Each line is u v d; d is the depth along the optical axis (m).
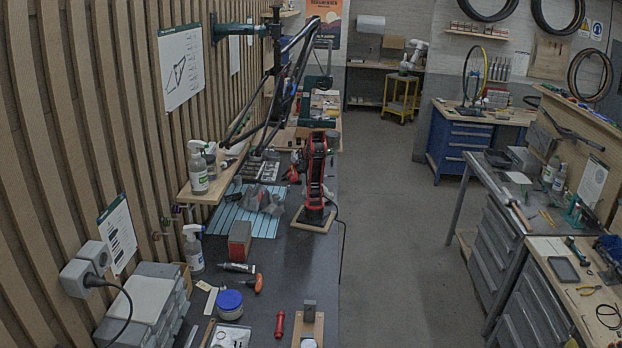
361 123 5.922
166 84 1.181
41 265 0.624
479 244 2.361
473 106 3.569
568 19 3.635
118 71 0.908
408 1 6.033
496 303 2.013
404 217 3.433
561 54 3.806
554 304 1.387
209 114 1.668
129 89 0.946
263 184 2.046
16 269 0.549
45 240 0.639
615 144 1.628
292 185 2.051
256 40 2.581
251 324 1.164
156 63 1.093
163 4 1.086
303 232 1.652
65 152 0.701
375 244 3.038
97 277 0.716
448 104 4.032
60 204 0.688
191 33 1.354
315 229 1.655
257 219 1.727
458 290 2.550
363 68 6.641
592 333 1.103
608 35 3.638
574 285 1.358
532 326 1.542
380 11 6.148
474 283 2.616
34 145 0.599
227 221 1.699
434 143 4.248
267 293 1.298
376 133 5.522
